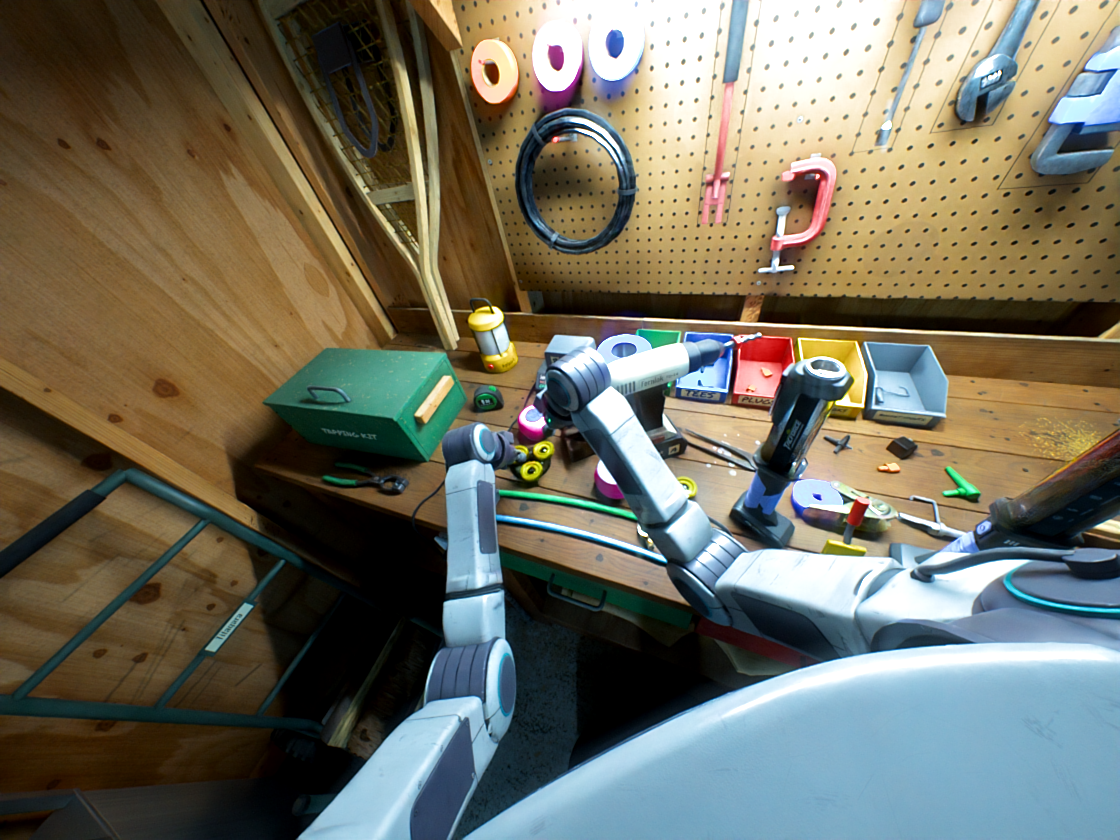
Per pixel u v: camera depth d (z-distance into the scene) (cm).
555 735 112.6
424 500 74.9
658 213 73.6
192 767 100.3
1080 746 8.6
